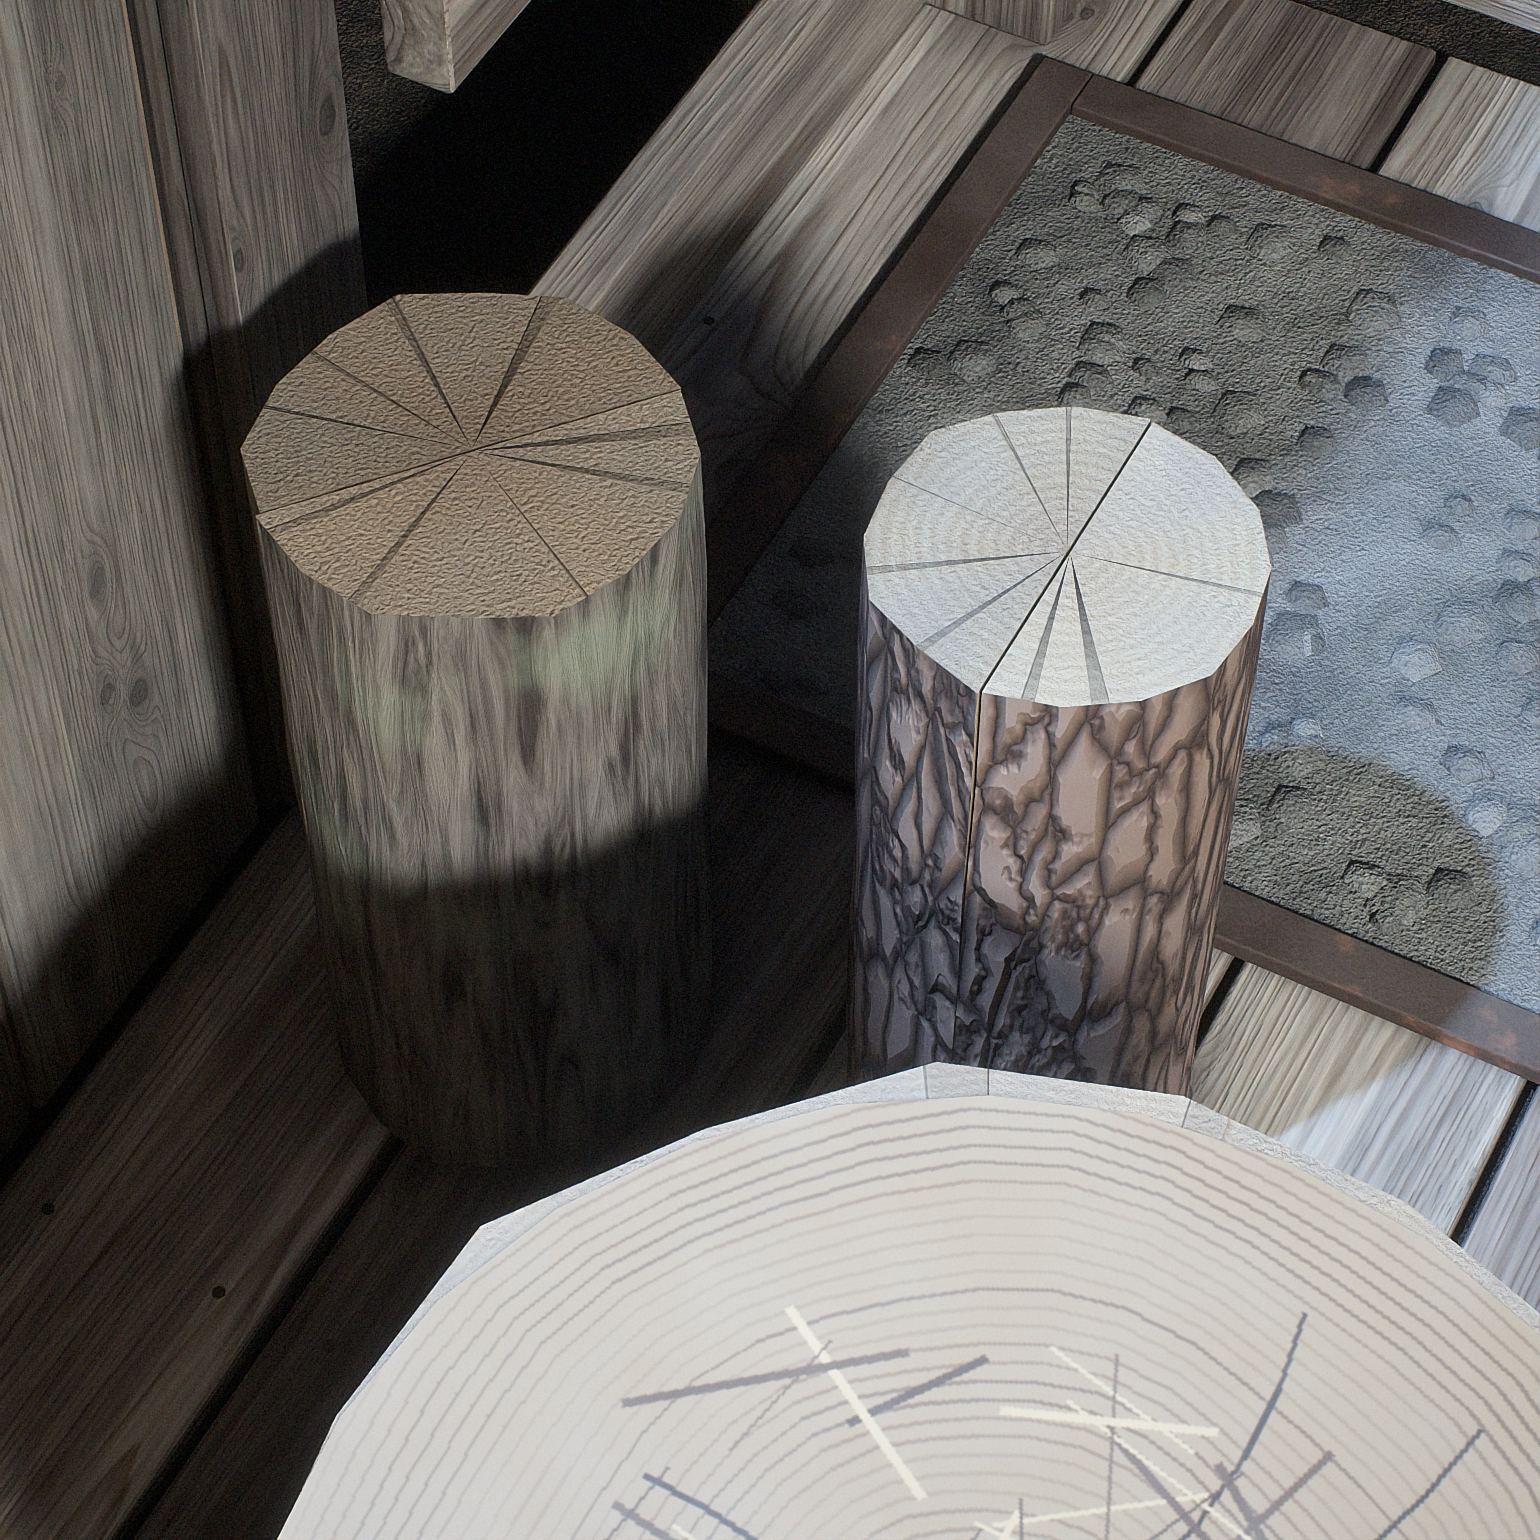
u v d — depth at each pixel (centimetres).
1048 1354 121.3
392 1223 170.3
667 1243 123.7
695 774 159.9
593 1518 117.8
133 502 159.3
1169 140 210.6
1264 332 202.5
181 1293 168.1
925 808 148.0
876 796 150.9
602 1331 121.7
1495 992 177.5
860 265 206.1
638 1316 122.0
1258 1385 120.6
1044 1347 121.4
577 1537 117.4
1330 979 177.1
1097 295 203.7
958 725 142.3
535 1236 123.8
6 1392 165.1
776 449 196.7
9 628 153.7
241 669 175.7
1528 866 181.4
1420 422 199.0
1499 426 198.8
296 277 160.4
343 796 153.4
